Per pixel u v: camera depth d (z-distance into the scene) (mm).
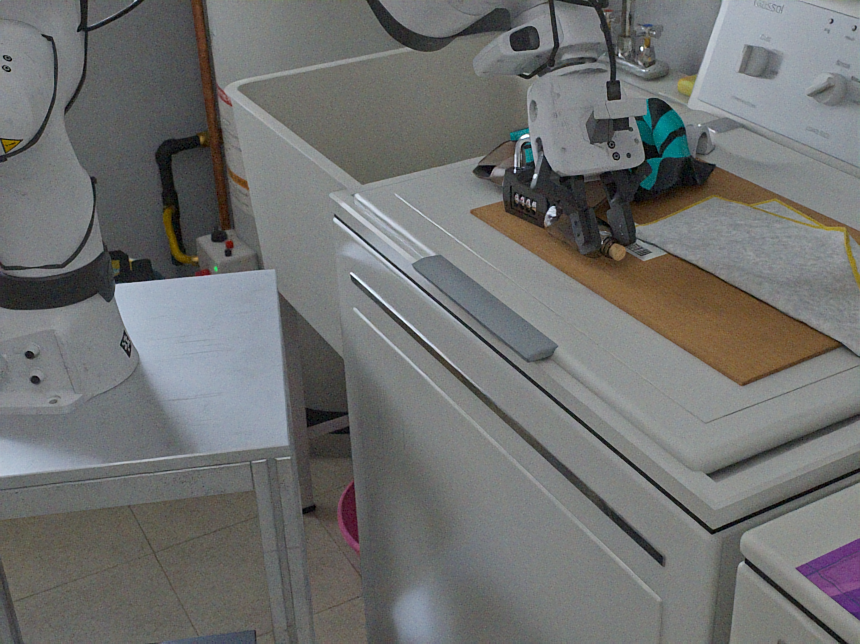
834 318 1072
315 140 2060
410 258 1266
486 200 1352
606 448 1011
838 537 853
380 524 1561
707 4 1926
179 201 2715
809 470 928
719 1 1900
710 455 927
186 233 2756
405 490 1447
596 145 1162
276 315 1429
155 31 2529
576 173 1151
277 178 1854
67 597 2176
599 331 1090
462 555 1341
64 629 2105
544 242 1243
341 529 2131
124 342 1321
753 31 1530
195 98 2632
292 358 2180
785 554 840
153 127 2614
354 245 1393
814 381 1006
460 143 2200
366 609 1722
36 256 1216
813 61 1448
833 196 1329
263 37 2162
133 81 2551
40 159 1146
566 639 1163
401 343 1344
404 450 1415
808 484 934
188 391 1290
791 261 1174
